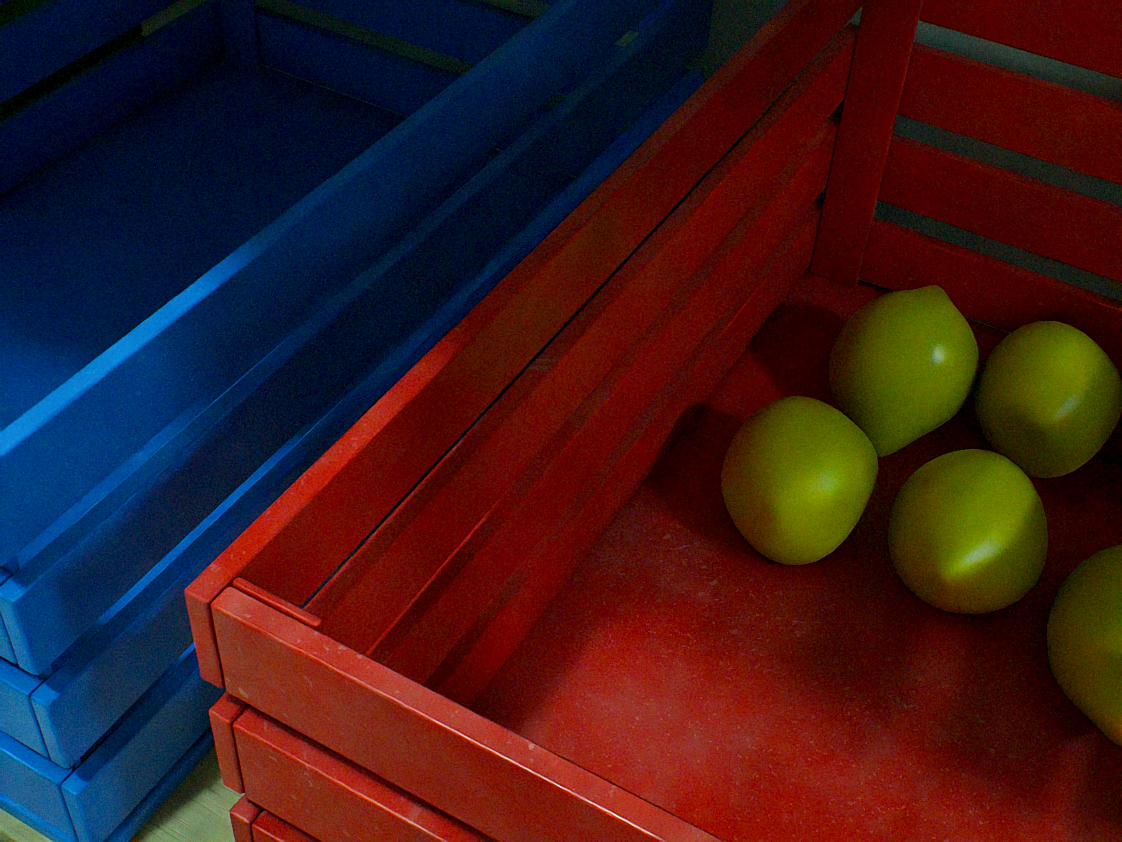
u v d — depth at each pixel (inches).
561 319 16.35
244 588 11.95
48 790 16.47
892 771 18.44
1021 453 21.78
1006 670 19.71
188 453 15.52
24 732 15.75
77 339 23.86
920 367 21.76
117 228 26.15
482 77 18.20
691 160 18.22
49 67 26.30
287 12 30.85
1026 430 21.47
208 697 17.93
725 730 18.78
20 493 13.33
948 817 17.99
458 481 15.48
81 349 23.68
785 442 19.94
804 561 20.24
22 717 15.51
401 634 15.87
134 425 14.48
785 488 19.66
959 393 22.12
